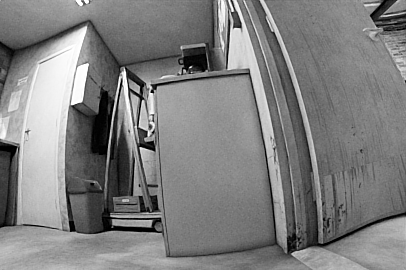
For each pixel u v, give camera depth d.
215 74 1.095
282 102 0.821
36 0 1.589
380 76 0.821
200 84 1.094
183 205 0.954
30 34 1.941
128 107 2.070
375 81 0.812
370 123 0.754
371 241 0.497
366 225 0.664
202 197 0.959
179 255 0.897
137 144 1.976
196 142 1.021
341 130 0.748
